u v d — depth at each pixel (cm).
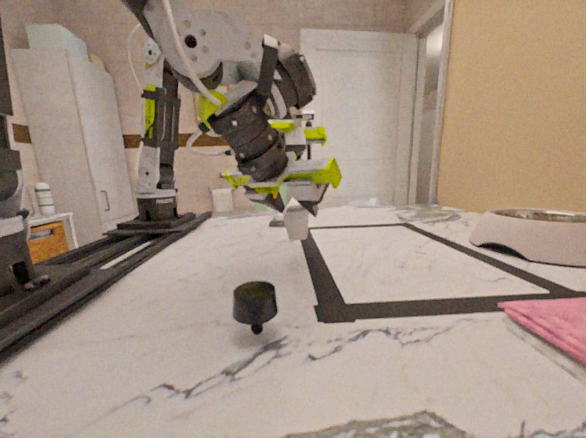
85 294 29.0
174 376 19.3
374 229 63.2
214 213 96.5
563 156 55.5
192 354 21.6
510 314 23.0
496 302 28.1
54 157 152.1
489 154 74.9
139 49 178.9
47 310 24.6
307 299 30.1
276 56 24.8
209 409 16.5
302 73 26.3
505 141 69.5
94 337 24.3
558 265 37.2
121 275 37.7
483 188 77.6
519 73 64.7
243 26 23.7
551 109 57.6
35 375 19.9
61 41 141.2
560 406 15.9
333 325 25.0
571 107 53.7
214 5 176.9
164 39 22.5
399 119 183.1
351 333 23.7
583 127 51.7
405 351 21.1
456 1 85.6
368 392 17.4
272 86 25.8
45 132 148.9
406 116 183.4
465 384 17.8
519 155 65.6
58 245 130.6
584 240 36.4
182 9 22.3
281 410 16.3
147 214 62.3
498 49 70.5
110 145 174.0
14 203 27.6
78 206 159.1
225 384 18.4
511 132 67.6
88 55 163.3
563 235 37.3
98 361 21.1
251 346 22.3
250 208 209.1
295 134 44.8
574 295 29.0
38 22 158.1
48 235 127.6
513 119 66.9
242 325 25.5
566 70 54.3
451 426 14.9
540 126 60.1
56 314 27.0
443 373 18.8
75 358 21.6
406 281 34.0
